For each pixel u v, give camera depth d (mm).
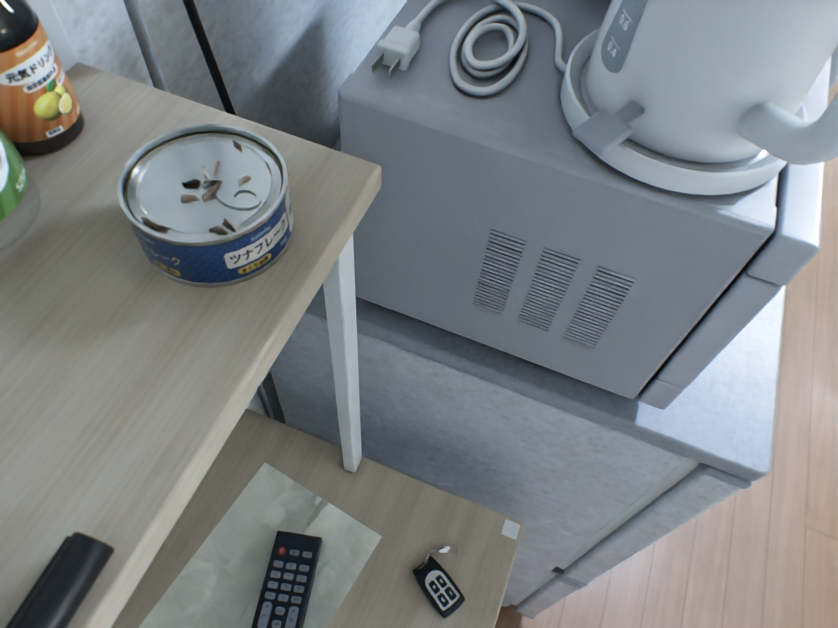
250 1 581
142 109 359
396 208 492
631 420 598
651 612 1503
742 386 628
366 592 689
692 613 1509
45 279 292
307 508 733
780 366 1909
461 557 717
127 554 231
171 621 660
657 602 1516
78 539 218
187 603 671
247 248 284
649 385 557
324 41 753
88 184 326
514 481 820
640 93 367
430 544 722
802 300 2054
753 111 350
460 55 453
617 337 516
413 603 687
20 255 299
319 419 913
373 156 456
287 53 679
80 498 241
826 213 2280
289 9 652
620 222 418
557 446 692
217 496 733
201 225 278
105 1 424
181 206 283
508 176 423
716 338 472
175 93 525
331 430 931
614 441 635
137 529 236
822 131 306
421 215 488
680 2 326
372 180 344
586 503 787
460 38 455
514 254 482
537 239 460
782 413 1822
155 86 397
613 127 359
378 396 768
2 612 218
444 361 635
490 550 723
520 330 560
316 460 765
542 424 665
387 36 436
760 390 627
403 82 432
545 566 1066
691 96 351
